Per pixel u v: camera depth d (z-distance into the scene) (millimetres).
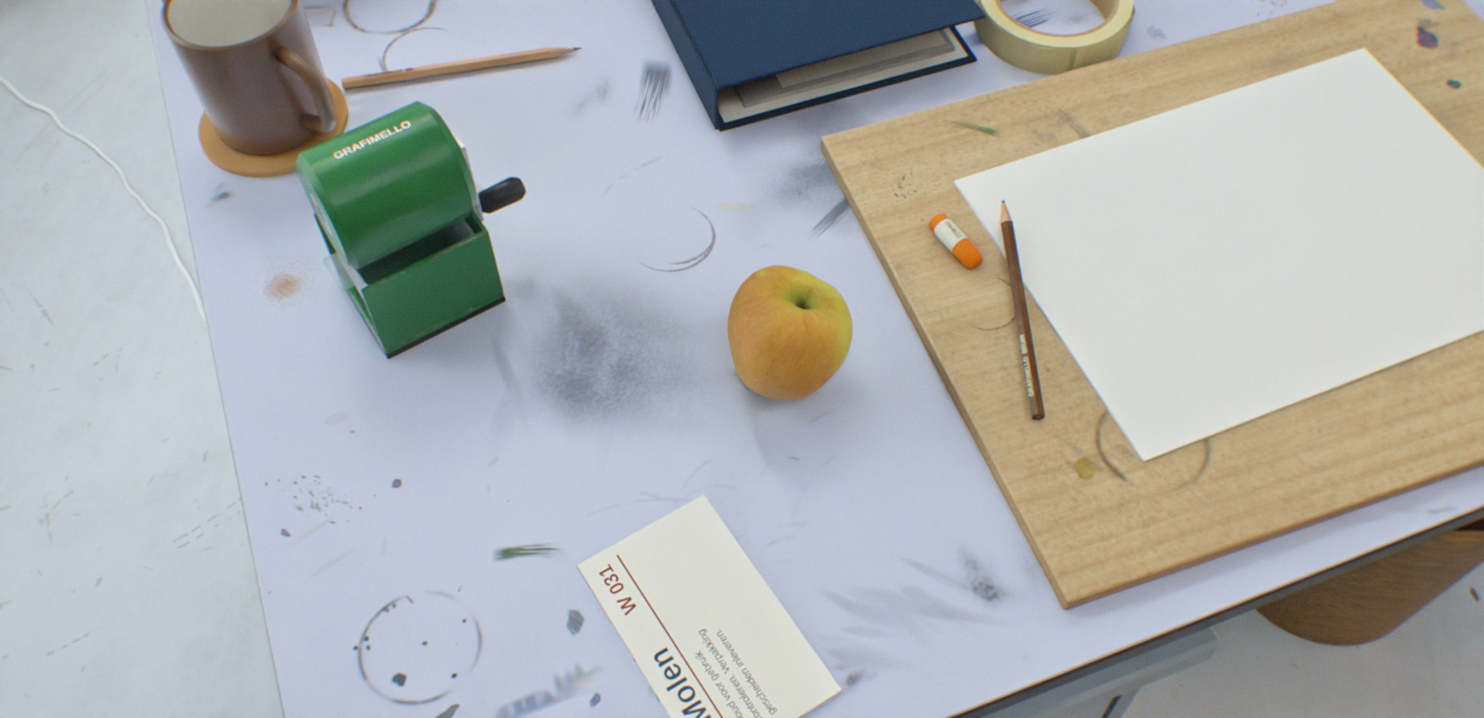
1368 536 672
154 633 1452
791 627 647
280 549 680
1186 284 749
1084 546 659
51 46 2002
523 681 637
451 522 687
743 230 796
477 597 663
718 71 819
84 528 1529
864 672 636
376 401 731
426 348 751
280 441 718
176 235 1781
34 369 1659
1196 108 827
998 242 769
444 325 753
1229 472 681
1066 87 843
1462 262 753
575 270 781
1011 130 822
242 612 1465
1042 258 761
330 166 663
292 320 765
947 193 794
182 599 1475
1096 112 830
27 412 1622
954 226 763
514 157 834
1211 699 1385
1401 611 1327
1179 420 697
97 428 1607
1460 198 781
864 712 625
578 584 666
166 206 1811
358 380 740
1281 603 1392
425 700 633
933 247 770
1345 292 743
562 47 882
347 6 920
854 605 656
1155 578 657
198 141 848
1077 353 723
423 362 746
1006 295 749
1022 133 821
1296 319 733
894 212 786
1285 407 703
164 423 1609
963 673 635
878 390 729
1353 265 754
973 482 695
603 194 815
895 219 783
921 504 688
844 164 809
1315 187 788
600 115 854
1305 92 834
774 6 852
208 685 1417
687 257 785
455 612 658
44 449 1591
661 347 748
